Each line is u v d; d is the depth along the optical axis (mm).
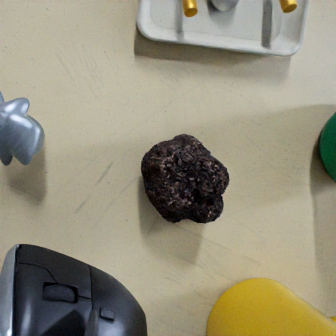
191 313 210
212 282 210
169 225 201
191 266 206
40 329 144
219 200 157
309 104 205
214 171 145
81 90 184
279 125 203
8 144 155
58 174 187
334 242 219
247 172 204
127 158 192
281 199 210
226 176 147
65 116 184
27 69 178
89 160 189
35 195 187
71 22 178
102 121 187
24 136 152
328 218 216
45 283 174
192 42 175
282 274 217
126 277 201
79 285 170
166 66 189
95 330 140
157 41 186
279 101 201
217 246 207
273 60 198
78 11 178
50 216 190
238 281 212
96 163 190
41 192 187
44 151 185
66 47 180
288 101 202
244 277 213
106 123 188
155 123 192
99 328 160
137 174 194
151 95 190
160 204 162
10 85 178
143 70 187
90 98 185
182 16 183
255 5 188
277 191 209
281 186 209
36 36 177
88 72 183
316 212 215
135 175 194
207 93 194
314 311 178
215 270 209
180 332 211
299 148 207
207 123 197
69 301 161
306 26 198
